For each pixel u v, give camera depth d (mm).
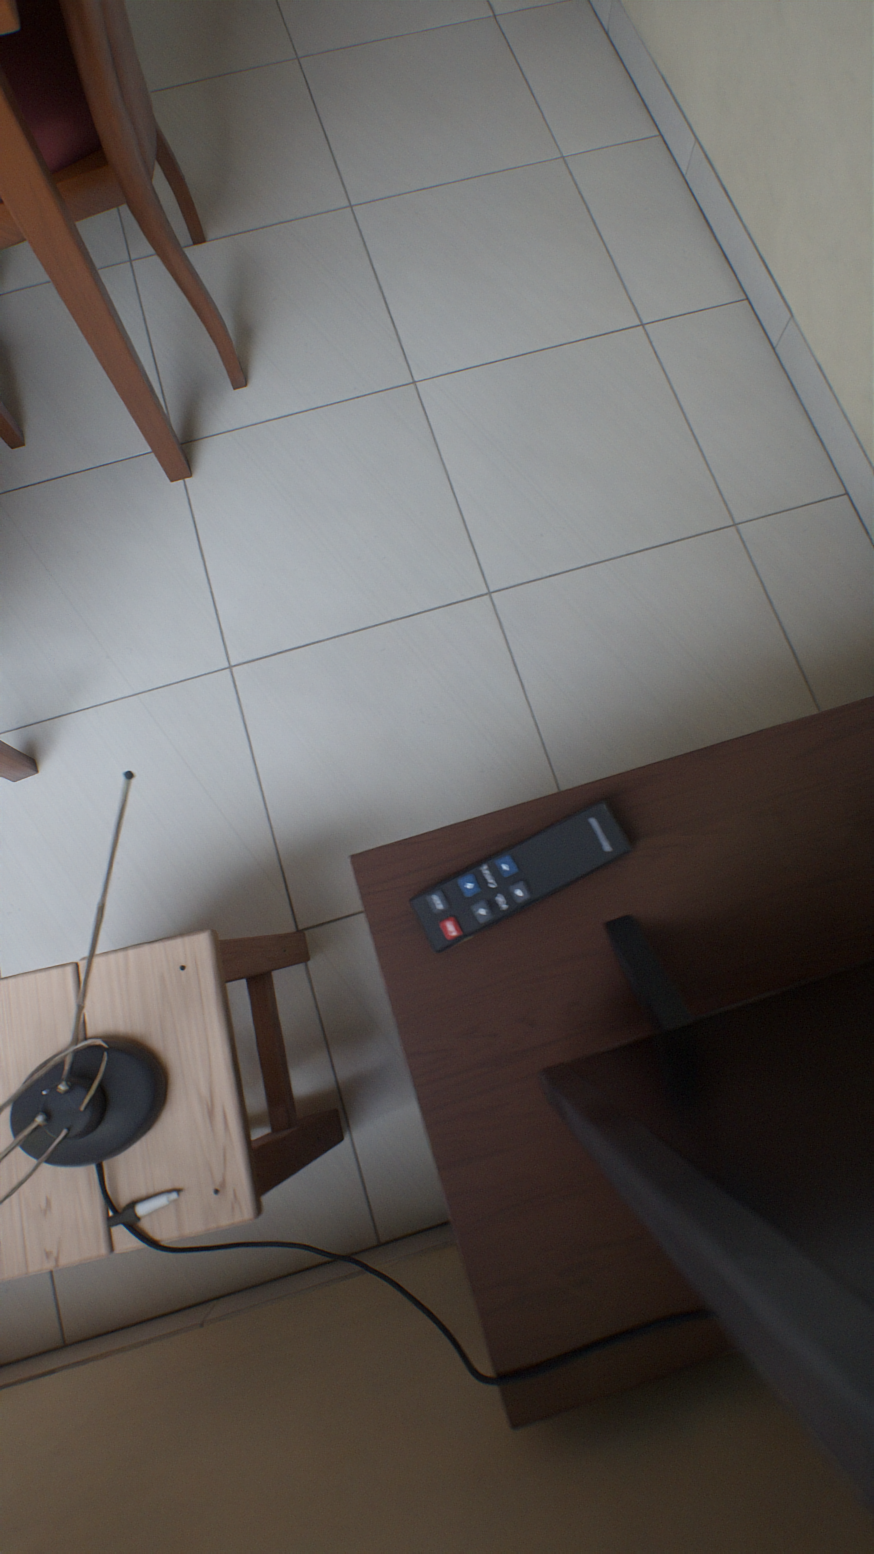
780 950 577
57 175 1017
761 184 1355
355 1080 1137
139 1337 999
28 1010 751
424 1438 586
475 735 1269
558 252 1518
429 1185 1101
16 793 1247
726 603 1326
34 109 975
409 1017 566
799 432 1411
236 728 1274
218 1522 556
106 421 1424
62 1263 696
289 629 1317
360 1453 592
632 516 1369
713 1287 170
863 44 1057
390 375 1445
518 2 1702
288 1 1707
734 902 586
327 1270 1043
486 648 1307
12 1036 745
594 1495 468
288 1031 1155
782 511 1372
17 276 1511
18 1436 810
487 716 1277
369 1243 1083
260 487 1386
